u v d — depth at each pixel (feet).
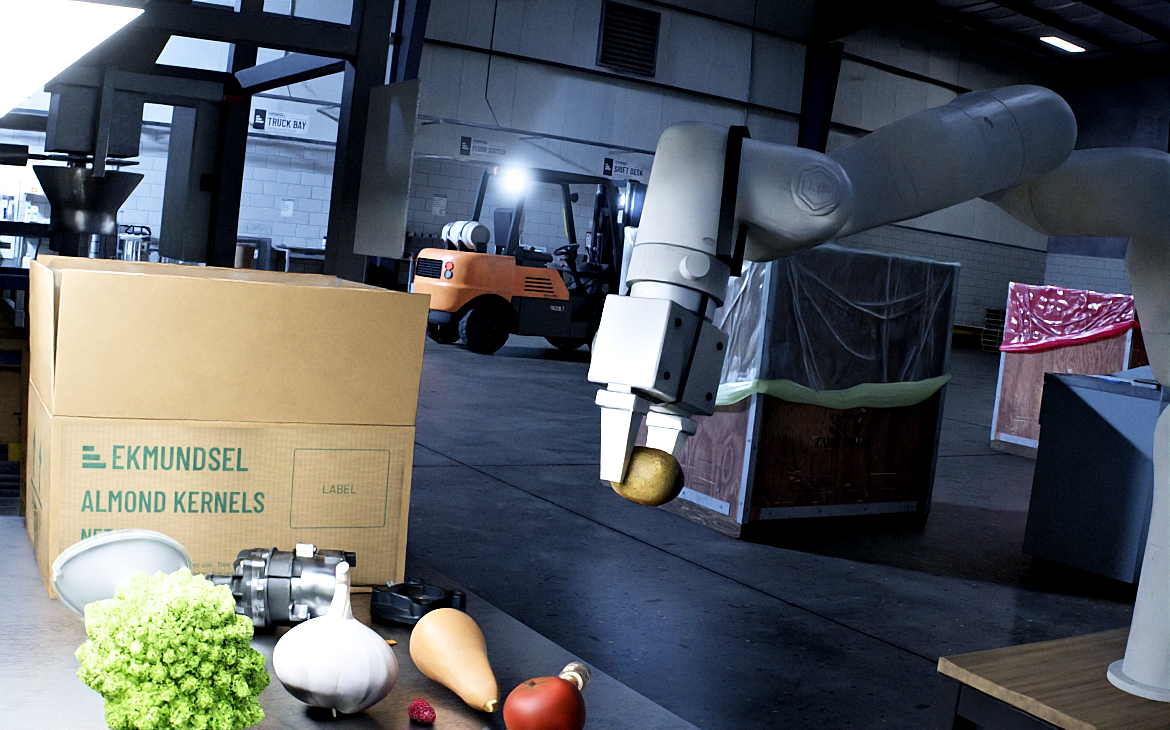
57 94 7.028
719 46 75.397
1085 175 3.386
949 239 89.950
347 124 6.829
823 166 2.916
